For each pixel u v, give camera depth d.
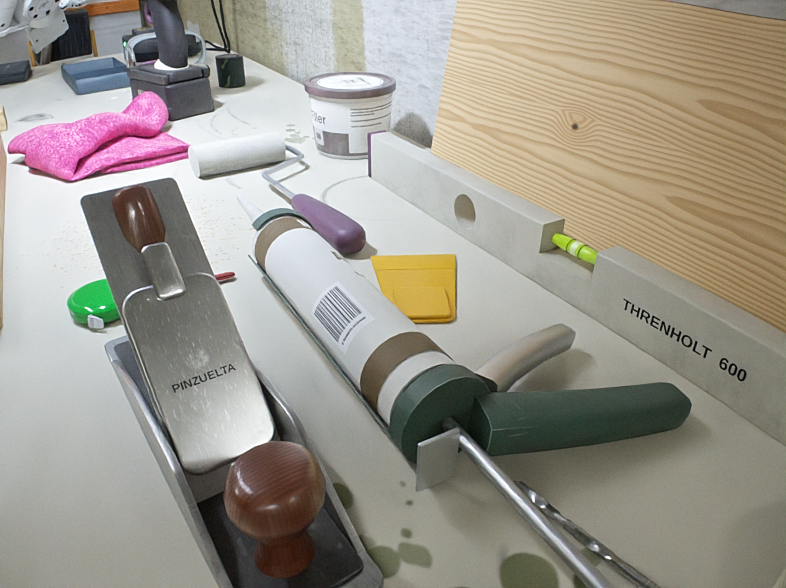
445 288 0.452
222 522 0.268
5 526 0.268
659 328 0.372
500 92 0.584
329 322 0.348
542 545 0.265
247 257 0.502
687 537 0.265
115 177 0.667
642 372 0.370
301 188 0.637
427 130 0.777
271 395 0.295
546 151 0.541
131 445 0.317
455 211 0.536
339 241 0.492
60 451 0.312
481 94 0.608
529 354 0.344
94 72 1.107
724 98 0.393
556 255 0.449
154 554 0.260
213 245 0.521
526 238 0.460
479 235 0.512
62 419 0.333
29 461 0.305
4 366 0.373
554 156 0.534
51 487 0.290
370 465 0.306
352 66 0.914
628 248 0.478
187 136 0.799
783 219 0.369
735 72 0.383
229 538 0.261
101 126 0.679
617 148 0.476
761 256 0.385
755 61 0.370
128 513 0.279
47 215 0.579
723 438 0.319
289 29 1.093
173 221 0.314
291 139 0.785
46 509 0.278
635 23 0.445
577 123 0.508
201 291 0.300
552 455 0.311
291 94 1.005
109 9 2.271
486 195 0.490
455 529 0.273
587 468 0.304
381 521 0.277
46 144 0.654
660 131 0.441
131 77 0.889
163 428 0.281
